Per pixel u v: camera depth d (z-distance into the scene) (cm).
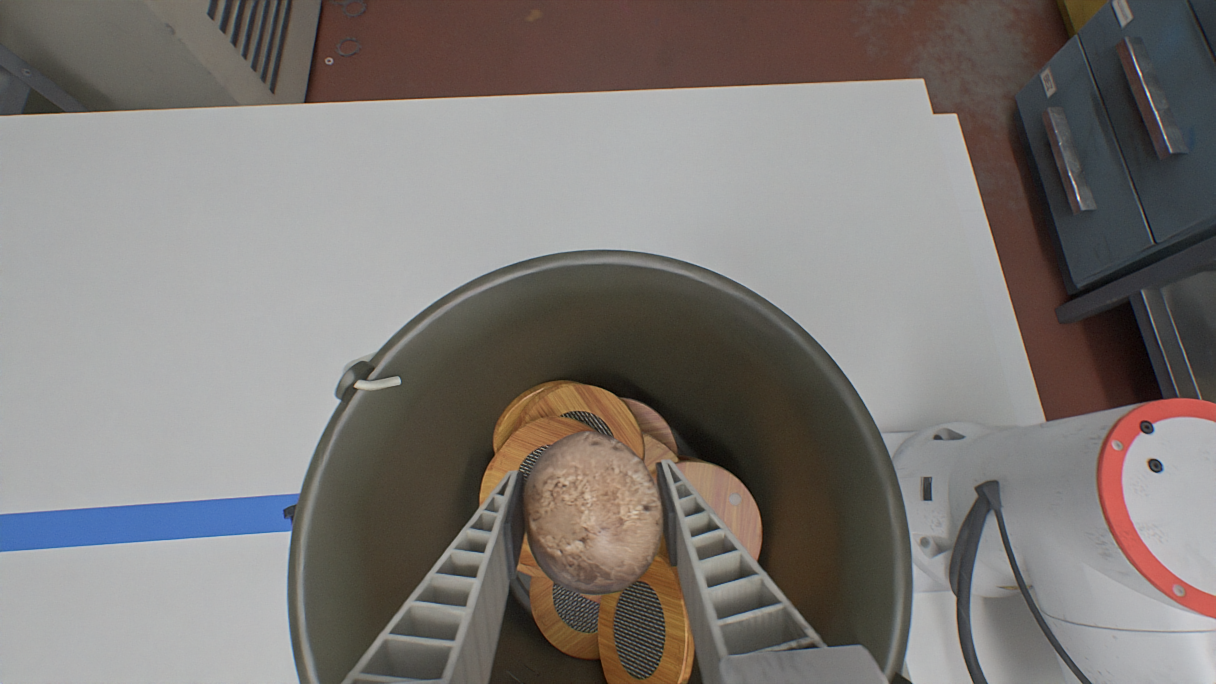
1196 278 112.1
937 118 64.2
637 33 159.3
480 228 59.2
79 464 51.5
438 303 31.3
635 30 159.6
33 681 46.1
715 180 61.2
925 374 54.4
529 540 16.7
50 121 63.3
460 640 10.5
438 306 31.2
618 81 154.0
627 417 39.3
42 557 49.0
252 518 50.1
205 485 51.0
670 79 154.3
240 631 47.3
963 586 33.5
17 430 52.5
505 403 42.8
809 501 33.5
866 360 54.8
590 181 61.1
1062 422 35.3
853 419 29.5
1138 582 28.5
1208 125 97.9
